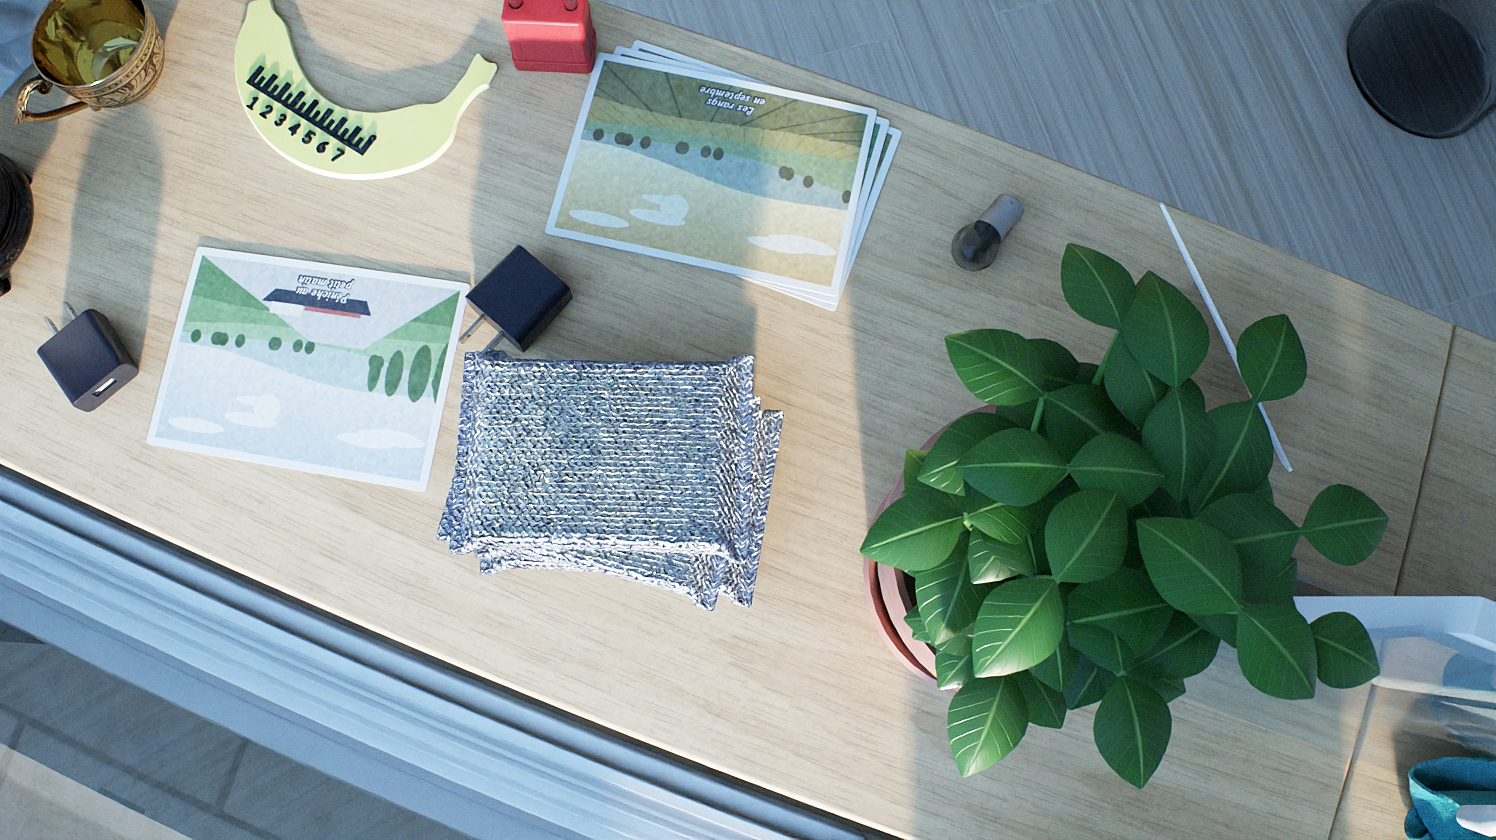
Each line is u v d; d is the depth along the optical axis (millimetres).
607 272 553
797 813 861
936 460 355
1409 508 534
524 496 468
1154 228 562
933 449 357
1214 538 287
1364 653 291
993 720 332
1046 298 553
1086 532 291
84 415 535
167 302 548
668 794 850
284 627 883
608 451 472
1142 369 318
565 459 471
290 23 580
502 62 576
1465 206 1541
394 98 571
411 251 554
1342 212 1535
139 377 540
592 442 473
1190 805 504
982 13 1588
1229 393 545
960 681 408
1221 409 317
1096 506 295
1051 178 567
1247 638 280
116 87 531
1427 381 548
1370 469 538
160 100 571
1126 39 1584
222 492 529
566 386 479
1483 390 547
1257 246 561
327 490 530
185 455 532
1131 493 302
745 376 486
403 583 521
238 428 534
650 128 566
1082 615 320
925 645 412
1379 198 1541
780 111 569
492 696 875
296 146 561
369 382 539
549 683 513
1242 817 503
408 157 560
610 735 914
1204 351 318
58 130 567
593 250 555
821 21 1581
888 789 505
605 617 519
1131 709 313
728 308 550
